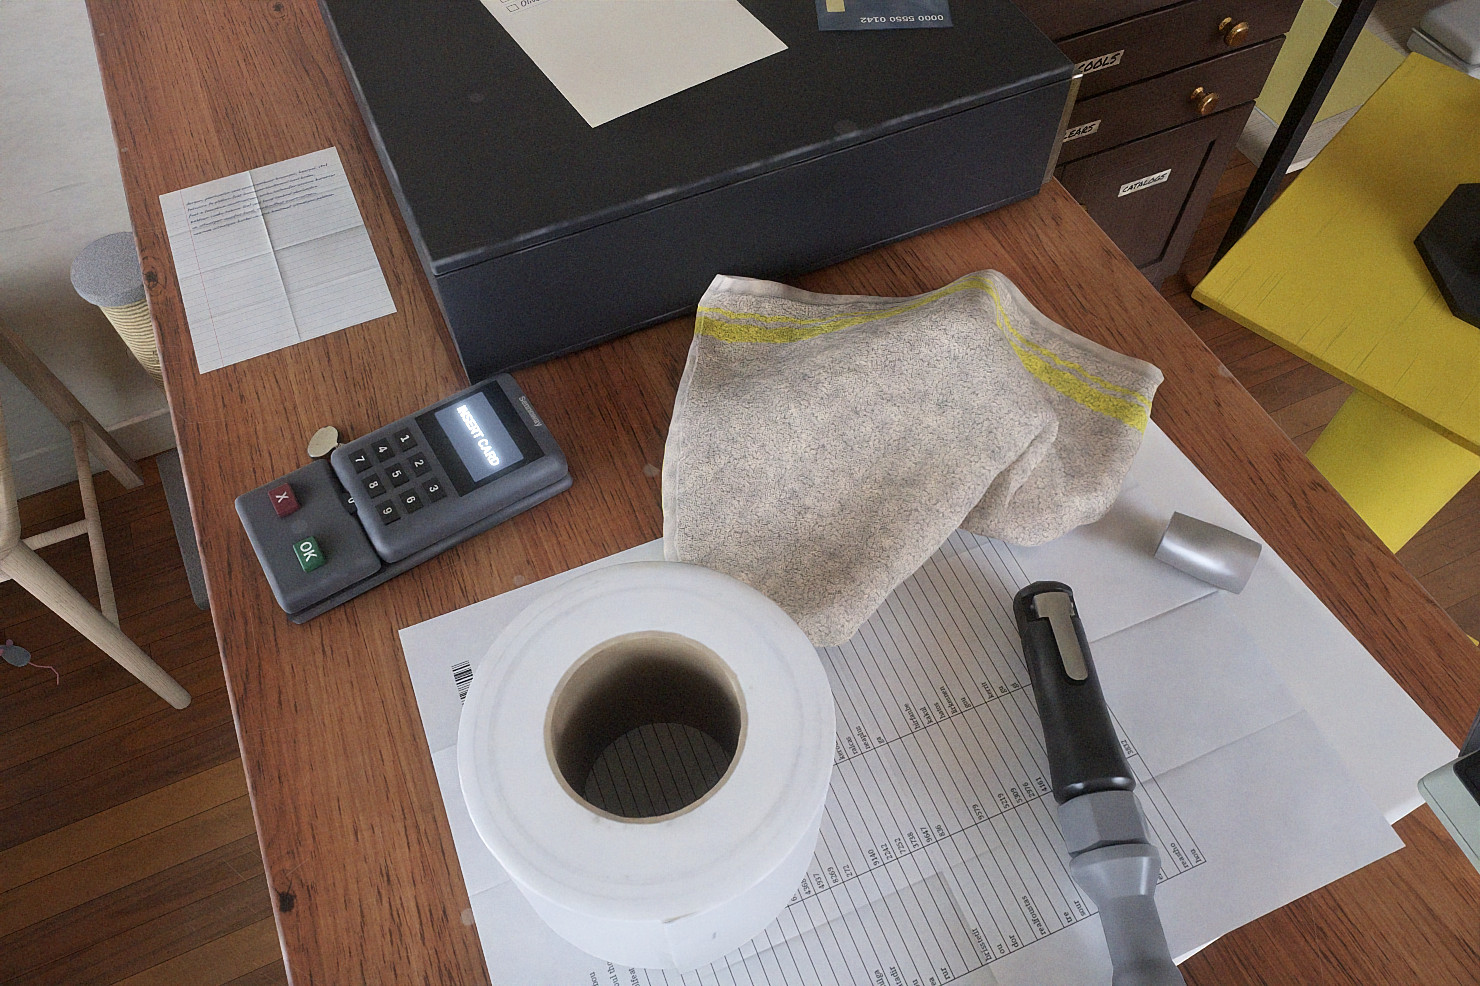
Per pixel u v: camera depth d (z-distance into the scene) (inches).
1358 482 43.43
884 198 27.14
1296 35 72.38
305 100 32.47
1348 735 21.54
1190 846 20.37
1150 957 18.09
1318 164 38.80
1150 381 25.71
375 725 21.79
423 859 20.35
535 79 26.08
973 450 23.05
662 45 26.71
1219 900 19.84
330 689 22.22
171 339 27.38
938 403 23.75
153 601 64.00
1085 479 23.83
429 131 25.07
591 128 25.09
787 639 18.16
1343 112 68.18
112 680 61.29
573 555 23.90
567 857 16.24
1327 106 68.39
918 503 22.84
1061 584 22.03
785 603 22.05
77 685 61.14
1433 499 42.59
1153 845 19.08
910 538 22.53
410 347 27.18
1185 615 22.98
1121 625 22.86
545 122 25.22
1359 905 19.80
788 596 22.14
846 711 21.86
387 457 23.77
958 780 21.08
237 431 25.80
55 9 47.81
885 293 28.08
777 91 25.78
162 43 34.04
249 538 23.09
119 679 61.32
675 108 25.46
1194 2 52.91
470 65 26.39
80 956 53.36
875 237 28.19
